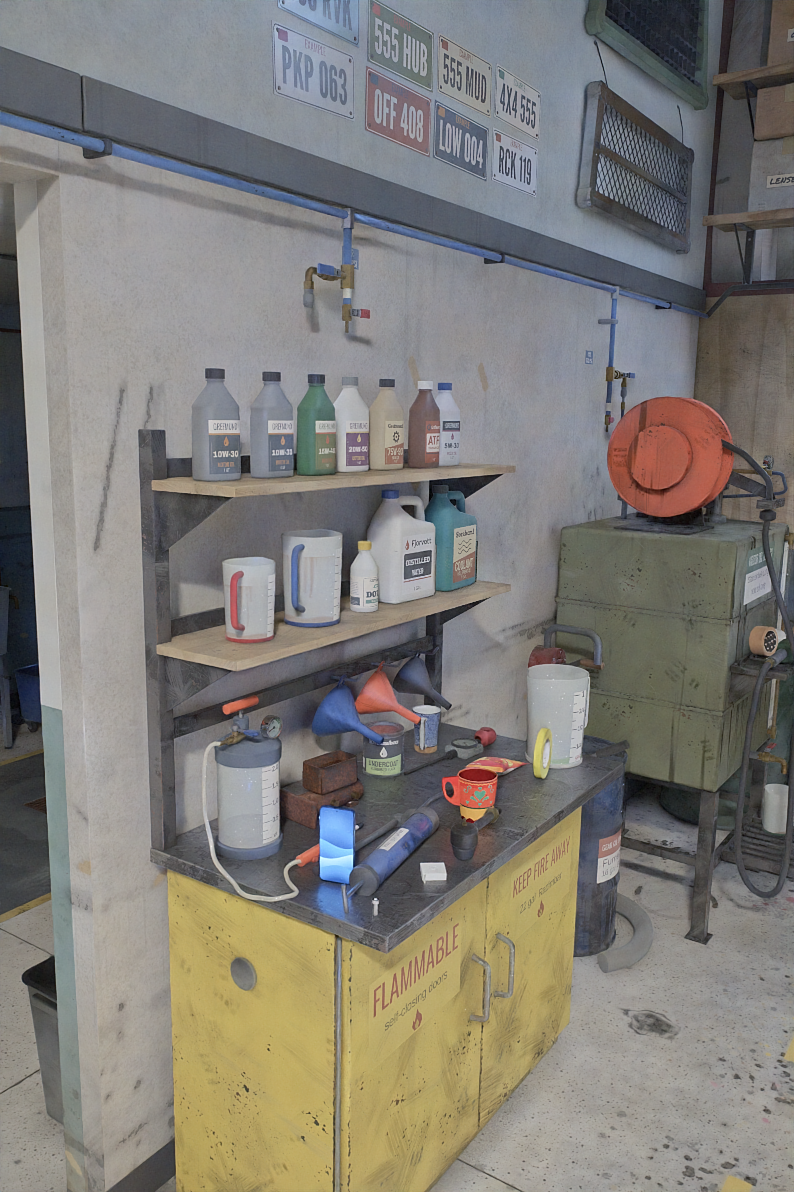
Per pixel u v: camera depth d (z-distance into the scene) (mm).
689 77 4208
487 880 2360
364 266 2601
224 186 2159
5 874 3931
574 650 3643
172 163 1951
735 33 4704
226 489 1872
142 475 1997
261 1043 2078
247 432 2312
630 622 3504
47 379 1925
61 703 2054
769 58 4204
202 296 2145
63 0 1777
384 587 2520
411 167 2709
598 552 3533
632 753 3574
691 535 3412
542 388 3533
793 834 3731
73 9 1796
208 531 2247
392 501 2503
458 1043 2331
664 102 4123
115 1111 2227
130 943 2203
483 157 3004
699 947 3493
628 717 3562
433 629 2972
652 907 3769
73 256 1866
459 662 3278
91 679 2023
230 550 2314
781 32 4163
